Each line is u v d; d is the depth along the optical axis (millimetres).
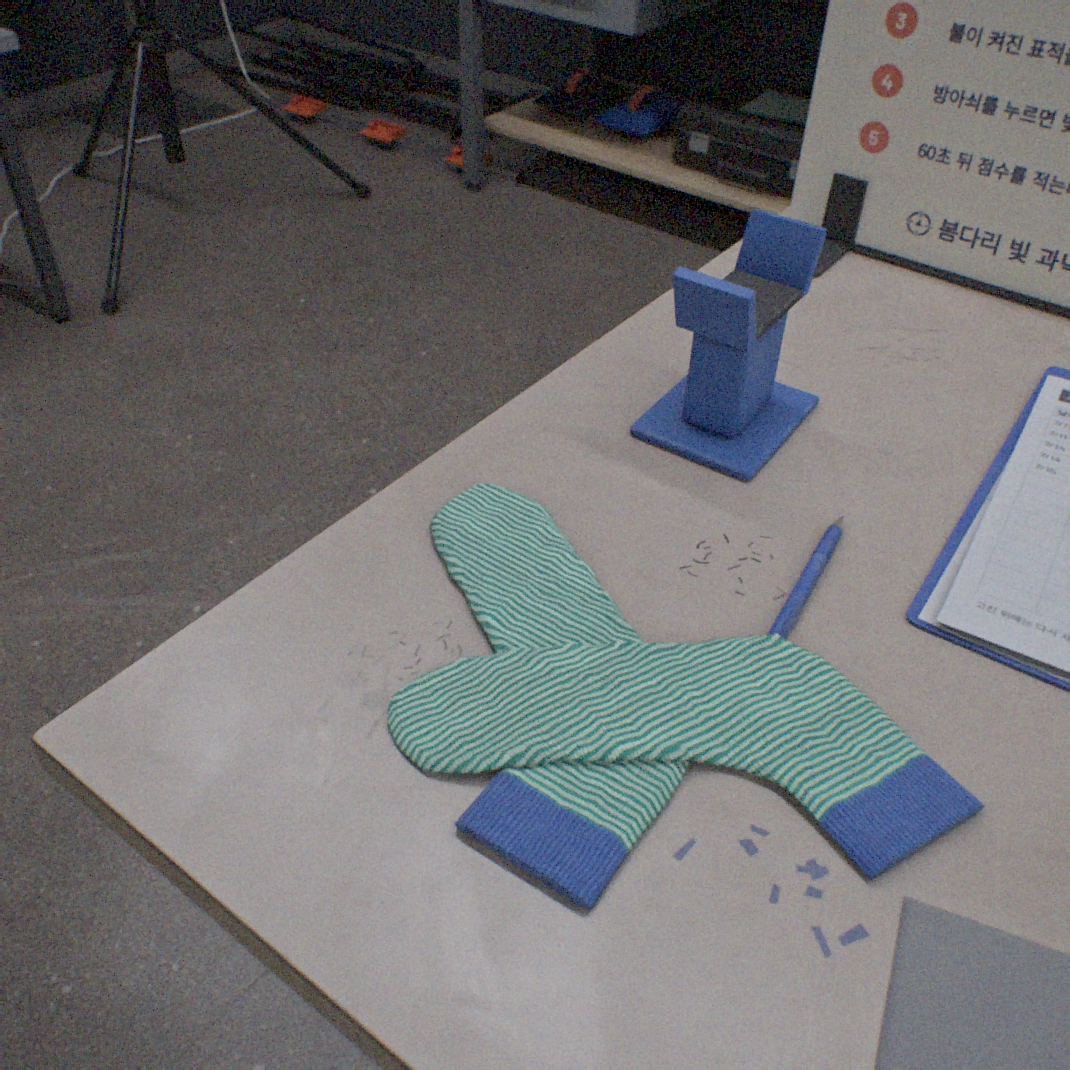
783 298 673
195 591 1621
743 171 2330
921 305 856
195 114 3058
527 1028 417
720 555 627
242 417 1966
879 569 620
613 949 442
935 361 793
